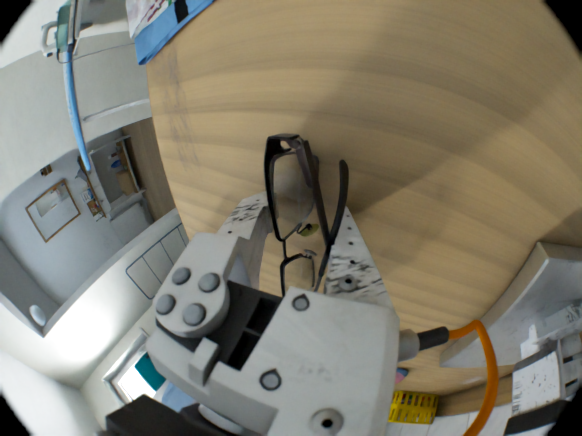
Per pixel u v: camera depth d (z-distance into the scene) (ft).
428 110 0.185
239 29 0.215
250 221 0.275
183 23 0.218
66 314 2.079
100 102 2.186
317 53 0.206
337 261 0.207
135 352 3.830
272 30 0.202
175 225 5.503
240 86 0.286
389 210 0.298
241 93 0.294
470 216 0.222
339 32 0.173
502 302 0.221
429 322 0.393
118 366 3.125
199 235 0.201
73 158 4.387
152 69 0.333
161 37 0.246
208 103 0.335
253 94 0.287
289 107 0.277
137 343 3.974
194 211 0.598
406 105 0.197
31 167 1.144
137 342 3.977
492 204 0.190
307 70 0.228
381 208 0.303
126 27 1.573
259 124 0.318
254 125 0.323
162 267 5.306
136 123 5.438
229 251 0.180
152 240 4.759
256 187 0.408
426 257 0.306
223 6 0.188
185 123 0.395
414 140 0.218
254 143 0.346
